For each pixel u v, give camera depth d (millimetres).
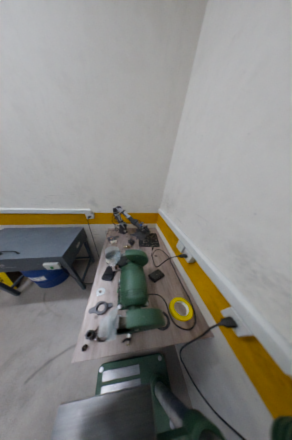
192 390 723
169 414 460
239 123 398
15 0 484
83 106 712
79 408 311
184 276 795
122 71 640
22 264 879
